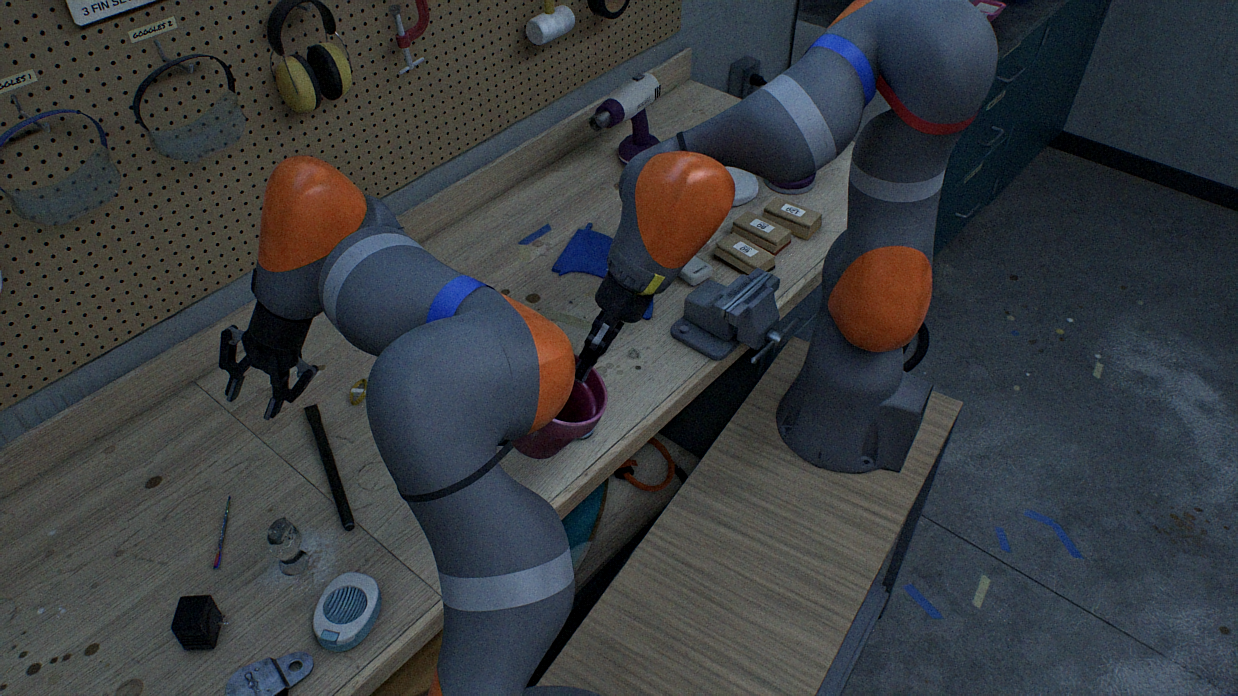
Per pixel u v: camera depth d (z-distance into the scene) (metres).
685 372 1.755
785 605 1.505
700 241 1.238
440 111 1.930
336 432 1.664
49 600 1.428
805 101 1.187
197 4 1.440
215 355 1.772
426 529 0.900
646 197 1.213
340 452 1.630
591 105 2.311
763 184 2.203
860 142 1.353
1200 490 2.634
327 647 1.344
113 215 1.493
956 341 3.094
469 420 0.861
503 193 2.198
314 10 1.599
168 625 1.393
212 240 1.655
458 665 0.901
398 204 1.997
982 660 2.277
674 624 1.485
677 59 2.491
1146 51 3.509
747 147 1.234
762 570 1.554
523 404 0.895
